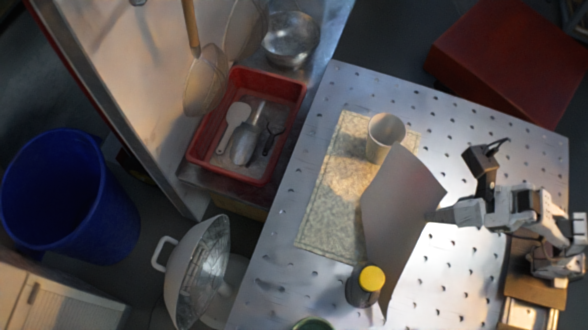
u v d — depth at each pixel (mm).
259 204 1186
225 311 1384
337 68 984
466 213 518
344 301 741
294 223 807
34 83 1885
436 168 862
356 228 799
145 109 912
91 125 1766
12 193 1162
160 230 1557
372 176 848
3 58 1980
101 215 1161
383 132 841
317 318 680
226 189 1206
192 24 724
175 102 1054
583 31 1823
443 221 554
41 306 858
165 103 1000
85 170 1435
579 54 1574
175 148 1145
